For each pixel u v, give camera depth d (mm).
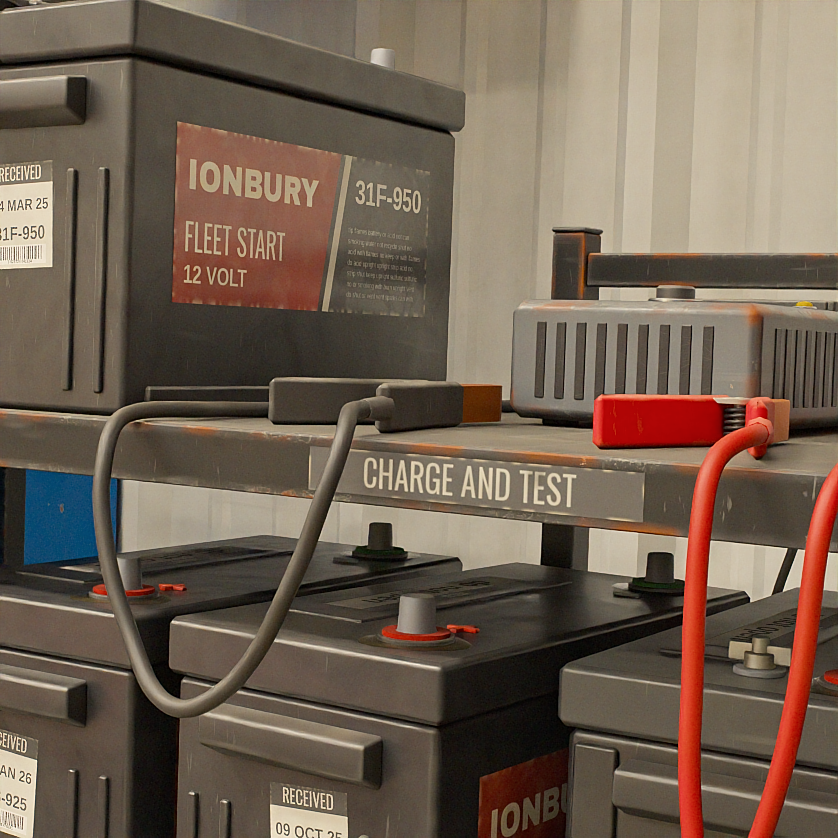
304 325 971
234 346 917
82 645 858
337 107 991
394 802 759
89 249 853
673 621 919
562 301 906
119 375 845
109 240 845
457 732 757
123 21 832
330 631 812
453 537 1615
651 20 1459
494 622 856
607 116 1516
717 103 1455
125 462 823
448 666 745
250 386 928
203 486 795
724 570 1460
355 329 1016
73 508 1763
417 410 817
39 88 849
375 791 766
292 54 940
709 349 848
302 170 961
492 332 1590
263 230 933
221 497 1781
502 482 700
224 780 822
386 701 756
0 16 879
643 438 732
